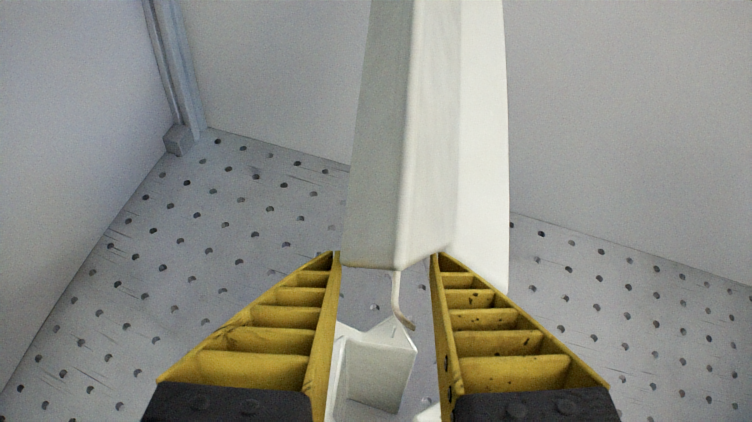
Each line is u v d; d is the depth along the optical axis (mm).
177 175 801
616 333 660
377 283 698
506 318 142
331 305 153
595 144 635
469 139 221
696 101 528
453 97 209
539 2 518
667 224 689
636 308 686
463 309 143
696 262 723
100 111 639
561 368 120
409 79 156
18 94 482
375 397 556
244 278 691
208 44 723
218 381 124
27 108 503
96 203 685
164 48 713
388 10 190
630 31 501
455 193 205
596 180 680
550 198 737
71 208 632
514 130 666
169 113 809
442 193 181
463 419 101
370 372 498
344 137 785
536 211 767
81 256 678
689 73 506
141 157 768
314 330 133
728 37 452
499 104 236
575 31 528
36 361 587
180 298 664
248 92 776
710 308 687
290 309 143
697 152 579
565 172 689
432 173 167
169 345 620
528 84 605
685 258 726
